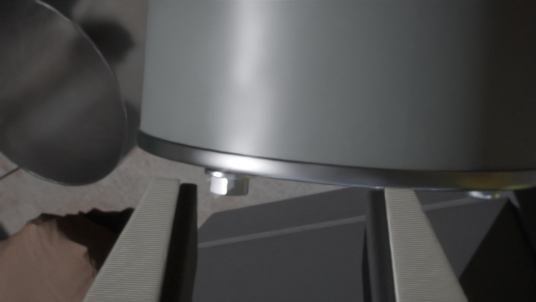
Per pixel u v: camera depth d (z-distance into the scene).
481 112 0.330
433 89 0.323
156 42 0.359
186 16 0.342
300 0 0.320
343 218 0.596
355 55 0.319
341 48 0.319
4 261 0.711
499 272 0.521
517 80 0.337
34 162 0.587
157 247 0.125
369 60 0.319
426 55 0.321
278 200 0.666
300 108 0.323
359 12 0.318
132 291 0.118
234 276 0.605
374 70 0.320
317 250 0.586
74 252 0.687
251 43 0.327
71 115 0.612
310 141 0.323
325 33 0.320
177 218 0.132
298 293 0.553
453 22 0.322
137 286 0.119
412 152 0.324
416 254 0.125
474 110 0.329
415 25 0.319
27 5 0.599
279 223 0.630
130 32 0.532
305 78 0.322
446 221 0.547
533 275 0.544
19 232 0.707
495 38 0.329
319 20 0.320
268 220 0.641
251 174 0.329
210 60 0.335
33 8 0.604
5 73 0.600
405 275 0.122
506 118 0.336
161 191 0.136
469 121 0.328
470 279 0.502
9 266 0.705
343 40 0.319
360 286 0.530
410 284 0.120
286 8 0.322
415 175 0.324
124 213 0.738
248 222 0.652
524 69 0.339
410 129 0.323
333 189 0.641
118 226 0.747
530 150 0.348
